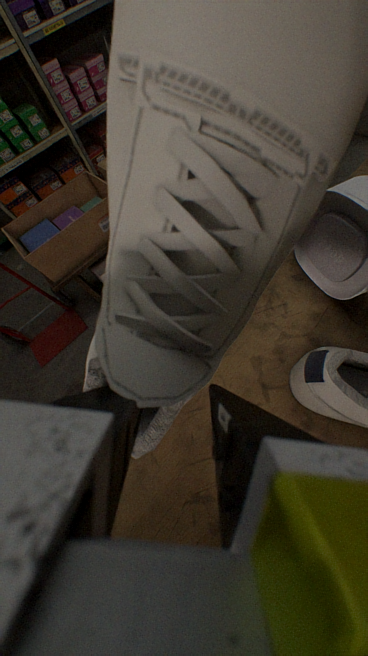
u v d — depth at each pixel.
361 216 0.256
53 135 1.699
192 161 0.054
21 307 1.699
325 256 0.320
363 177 0.263
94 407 0.058
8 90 1.655
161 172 0.059
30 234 1.167
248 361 0.332
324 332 0.330
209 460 0.285
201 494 0.270
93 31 1.776
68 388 1.302
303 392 0.252
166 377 0.072
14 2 1.266
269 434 0.057
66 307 1.536
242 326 0.085
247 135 0.056
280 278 0.387
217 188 0.055
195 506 0.266
